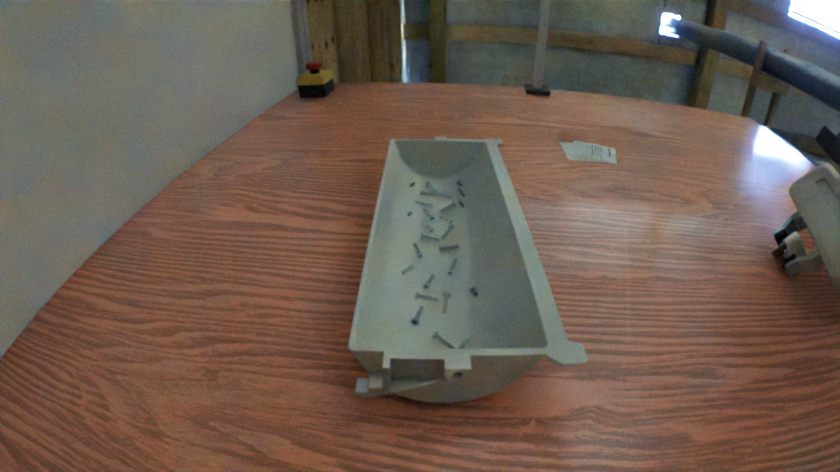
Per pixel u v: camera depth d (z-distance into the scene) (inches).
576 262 15.03
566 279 14.23
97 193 15.64
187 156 22.68
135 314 12.53
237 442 8.96
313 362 11.28
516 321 10.58
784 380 9.49
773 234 15.28
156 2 17.29
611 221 17.43
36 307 11.99
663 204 18.76
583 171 21.74
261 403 10.01
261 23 29.27
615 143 25.53
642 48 113.57
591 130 27.51
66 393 9.28
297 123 28.94
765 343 10.89
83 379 9.87
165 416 9.31
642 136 26.99
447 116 29.47
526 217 17.73
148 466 7.96
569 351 8.84
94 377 10.01
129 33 15.93
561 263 15.00
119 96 16.24
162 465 8.07
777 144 28.40
